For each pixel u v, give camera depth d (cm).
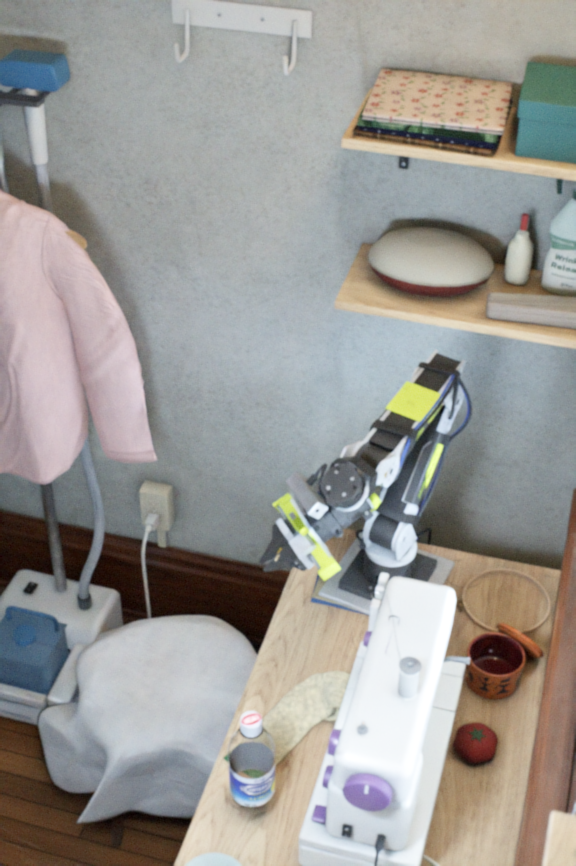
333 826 171.8
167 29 218.1
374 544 220.7
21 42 227.7
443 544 276.8
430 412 200.9
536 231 222.6
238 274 246.9
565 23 197.7
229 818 186.3
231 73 220.1
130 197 242.6
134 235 248.0
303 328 250.7
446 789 190.9
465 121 193.4
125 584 313.2
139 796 245.4
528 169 192.0
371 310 216.8
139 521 300.0
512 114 206.4
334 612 220.9
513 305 211.0
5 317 224.0
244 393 265.6
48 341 228.2
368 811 167.2
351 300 217.8
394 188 225.4
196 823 185.5
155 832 268.1
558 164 191.7
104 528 305.2
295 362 256.6
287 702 203.3
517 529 268.0
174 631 252.9
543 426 249.0
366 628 217.9
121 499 297.0
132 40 221.3
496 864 180.2
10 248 216.0
